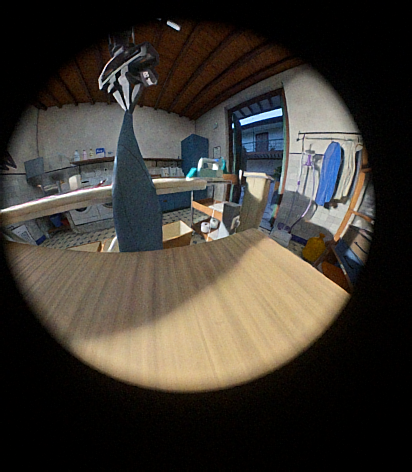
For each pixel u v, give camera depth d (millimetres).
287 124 671
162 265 90
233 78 665
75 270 53
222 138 1715
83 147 1060
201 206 950
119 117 1248
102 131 1176
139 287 61
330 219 397
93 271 62
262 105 1276
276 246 97
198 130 2280
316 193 519
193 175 446
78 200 110
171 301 52
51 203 74
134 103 105
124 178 134
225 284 65
